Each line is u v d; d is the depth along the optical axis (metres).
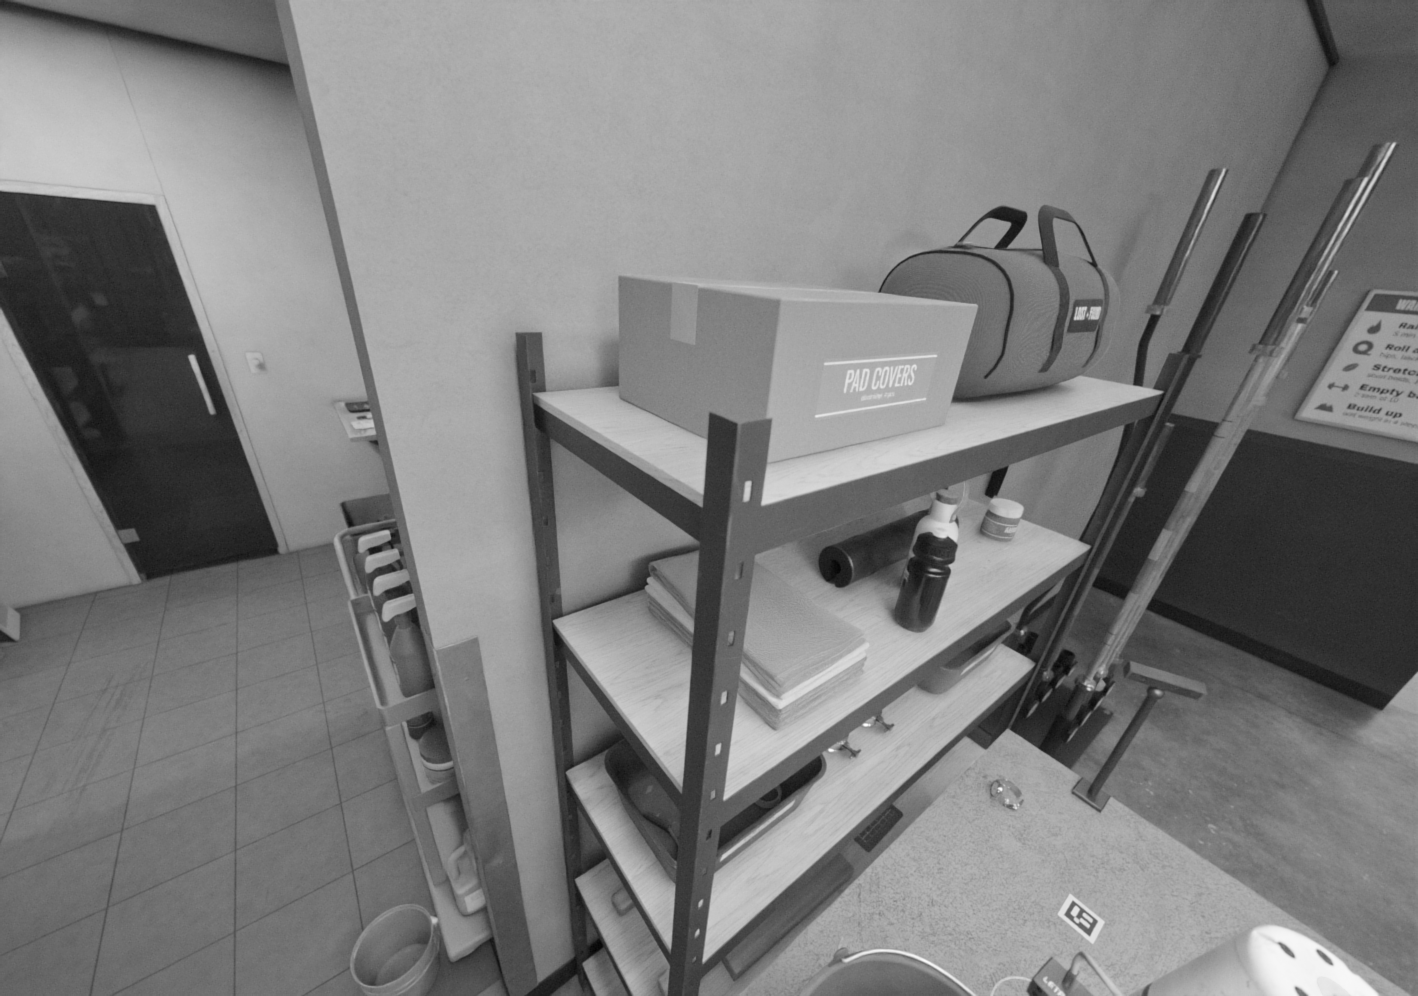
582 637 0.882
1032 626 3.292
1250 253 2.821
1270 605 3.085
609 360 0.813
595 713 1.127
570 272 0.724
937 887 0.982
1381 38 2.360
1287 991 0.358
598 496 0.904
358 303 0.595
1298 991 0.358
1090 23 1.216
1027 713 2.359
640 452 0.546
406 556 0.835
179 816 1.853
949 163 1.112
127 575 2.956
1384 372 2.563
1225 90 1.847
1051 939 0.919
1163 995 0.429
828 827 1.035
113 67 2.257
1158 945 0.923
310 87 0.505
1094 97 1.352
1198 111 1.779
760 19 0.744
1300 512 2.902
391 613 1.223
